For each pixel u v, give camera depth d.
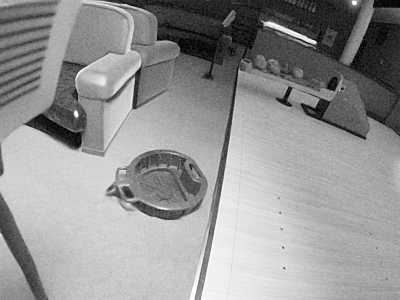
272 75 2.821
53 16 0.141
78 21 1.245
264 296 0.819
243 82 3.505
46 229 0.822
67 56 1.384
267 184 1.506
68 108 0.962
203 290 0.803
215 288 0.821
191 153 1.601
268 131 2.218
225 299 0.784
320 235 1.192
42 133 1.335
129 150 1.453
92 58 1.359
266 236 1.122
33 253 0.705
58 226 0.859
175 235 1.016
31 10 0.114
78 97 1.072
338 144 2.482
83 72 0.995
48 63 0.179
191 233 1.048
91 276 0.728
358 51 6.705
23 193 0.920
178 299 0.751
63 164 1.178
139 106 1.943
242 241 1.065
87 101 1.082
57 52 0.182
